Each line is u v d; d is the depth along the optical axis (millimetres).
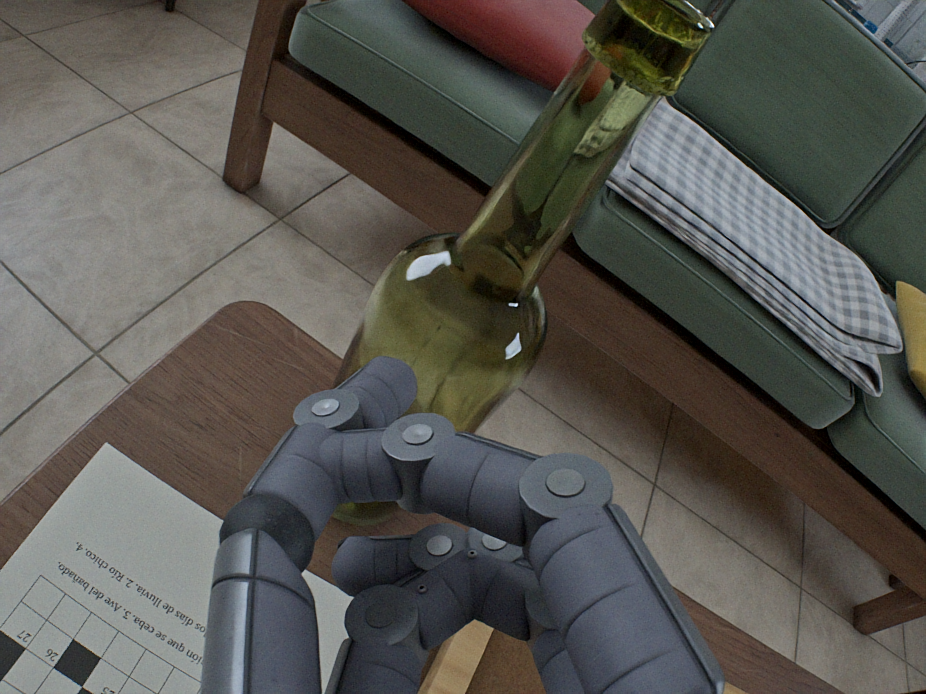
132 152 993
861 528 894
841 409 760
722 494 1126
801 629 989
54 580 234
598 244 784
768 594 1010
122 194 924
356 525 330
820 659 960
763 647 397
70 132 952
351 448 141
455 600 150
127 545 262
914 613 948
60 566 239
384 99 782
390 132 845
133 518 272
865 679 976
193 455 311
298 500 128
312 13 762
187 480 300
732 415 882
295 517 124
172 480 296
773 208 908
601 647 89
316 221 1095
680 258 759
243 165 1001
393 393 169
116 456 287
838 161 1073
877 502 847
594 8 1102
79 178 900
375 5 823
